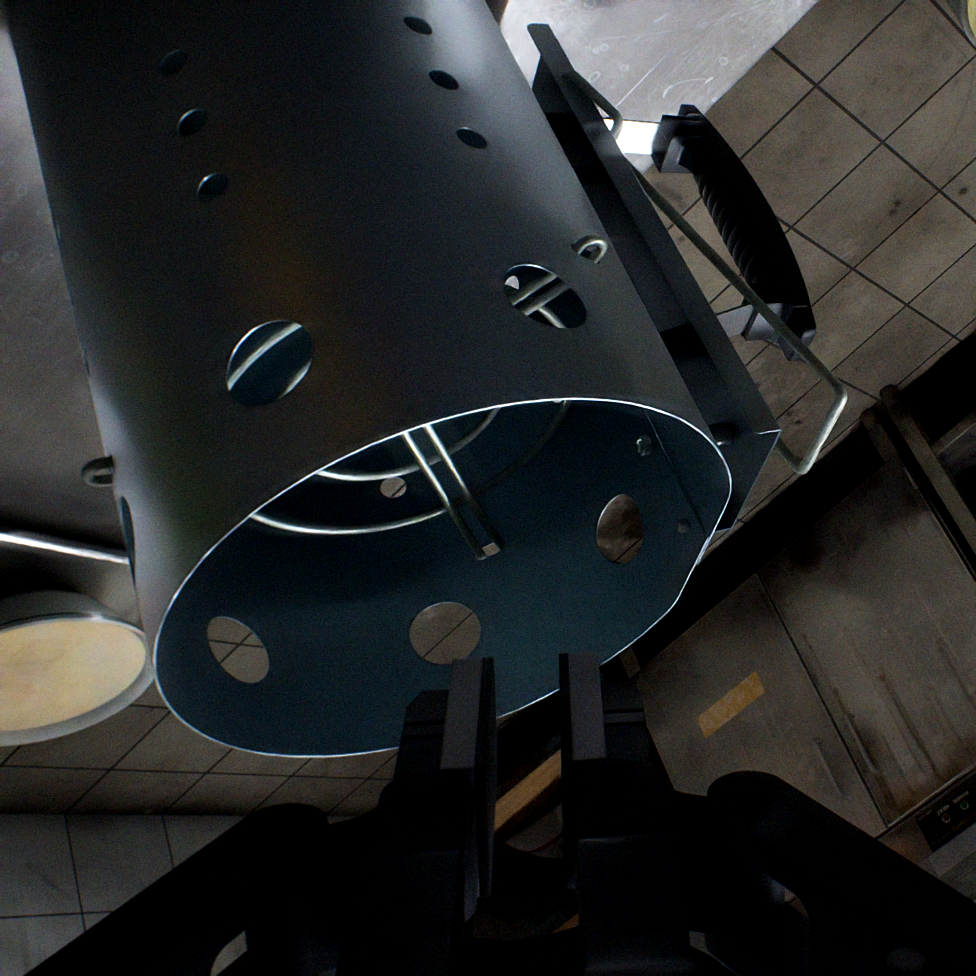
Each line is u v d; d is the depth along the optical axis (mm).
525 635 527
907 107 2088
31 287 634
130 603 841
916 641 2539
